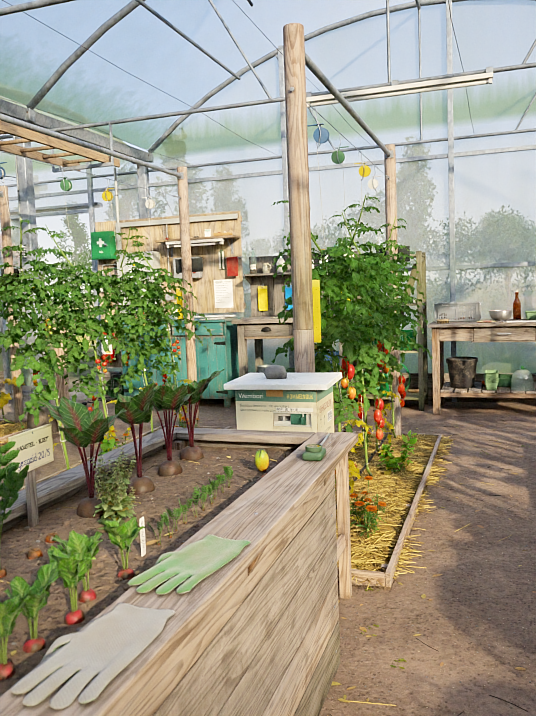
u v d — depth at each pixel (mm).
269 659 1446
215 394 6692
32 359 3493
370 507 2929
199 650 1111
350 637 2231
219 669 1189
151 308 4453
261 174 6953
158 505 1548
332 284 2851
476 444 4794
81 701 723
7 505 1183
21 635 979
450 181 6335
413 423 5595
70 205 7778
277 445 2051
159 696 980
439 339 5871
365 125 3812
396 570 2702
